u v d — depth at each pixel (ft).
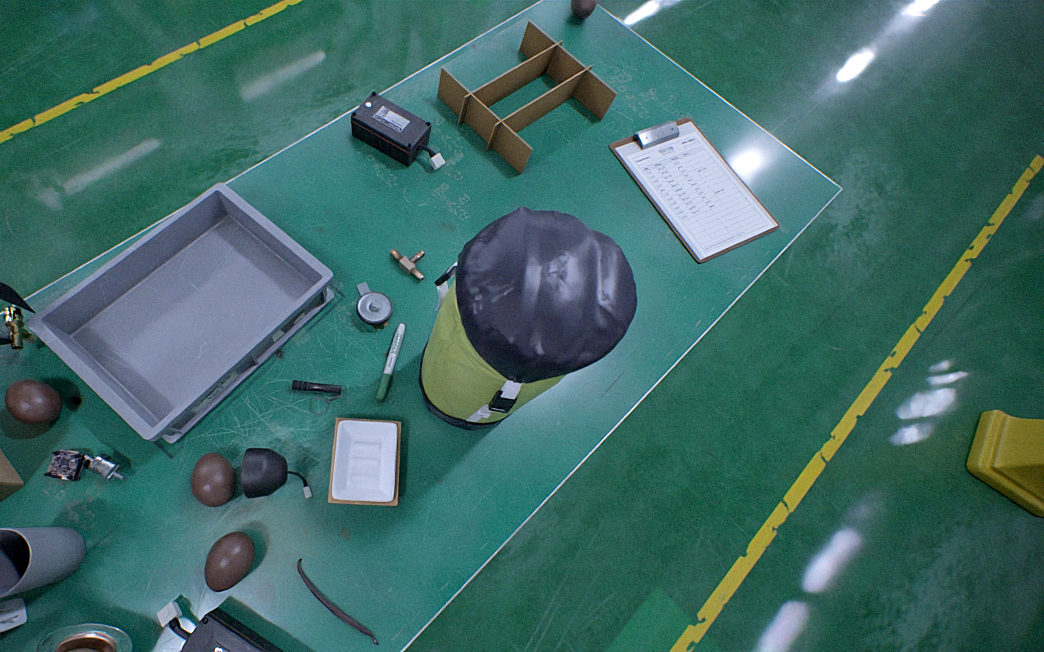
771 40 7.358
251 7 6.543
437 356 1.646
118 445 2.003
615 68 3.078
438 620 4.184
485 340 1.210
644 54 3.151
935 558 4.797
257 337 1.982
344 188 2.558
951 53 7.675
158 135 5.669
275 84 6.111
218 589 1.738
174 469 1.991
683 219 2.687
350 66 6.341
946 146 6.907
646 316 2.462
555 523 4.563
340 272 2.382
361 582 1.912
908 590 4.662
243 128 5.823
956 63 7.598
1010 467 4.905
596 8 3.265
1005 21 8.124
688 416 5.073
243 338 2.188
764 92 6.936
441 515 2.029
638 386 2.322
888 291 5.901
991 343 5.777
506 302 1.168
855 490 4.965
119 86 5.860
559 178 2.722
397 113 2.576
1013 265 6.242
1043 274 6.238
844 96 7.072
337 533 1.966
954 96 7.312
